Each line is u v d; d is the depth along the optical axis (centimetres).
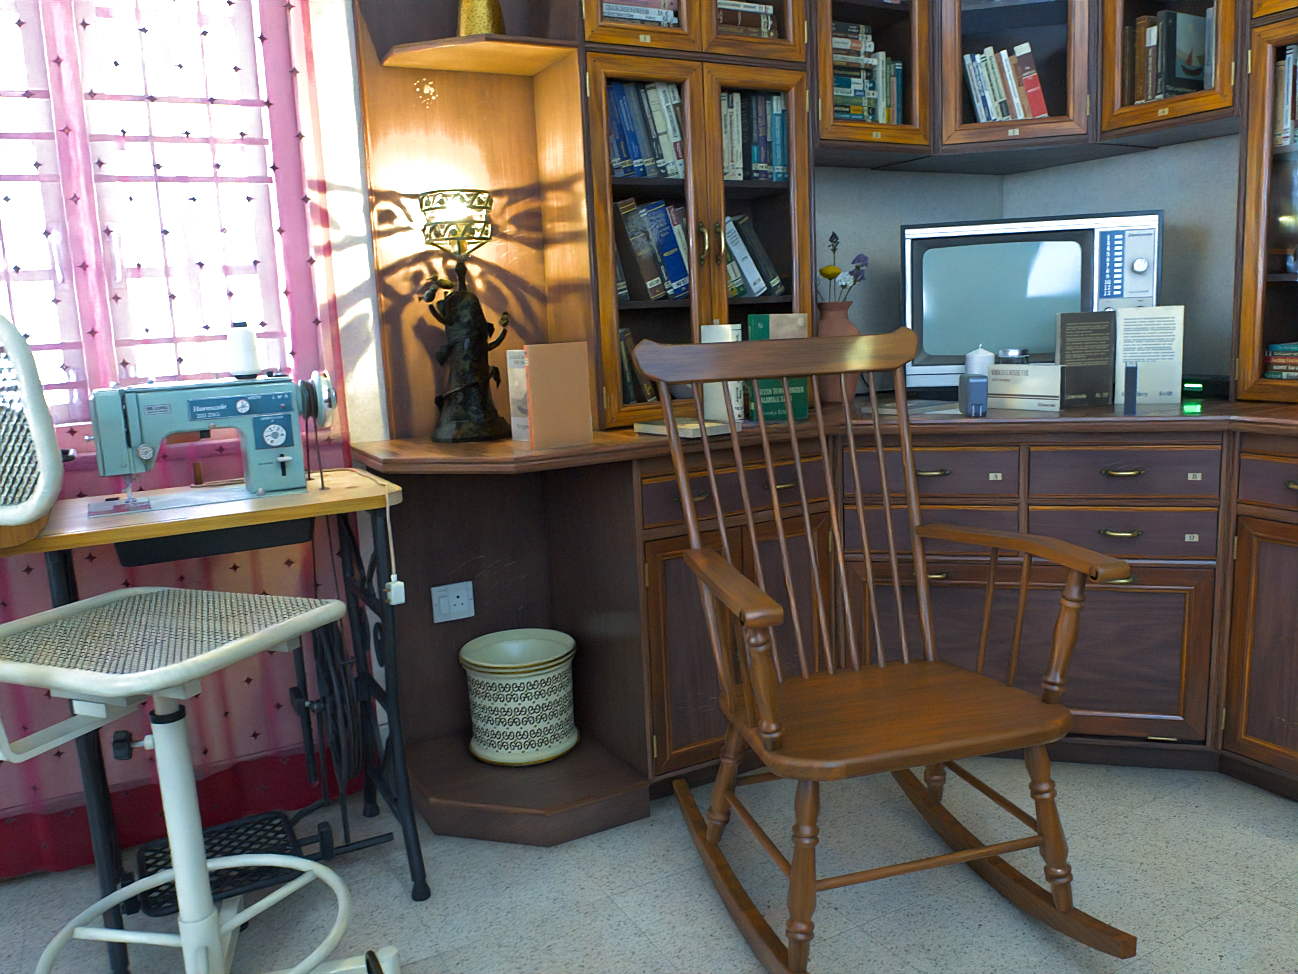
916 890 191.9
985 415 229.1
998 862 190.6
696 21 231.9
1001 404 241.5
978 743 157.4
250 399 187.1
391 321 232.7
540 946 180.1
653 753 223.7
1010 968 167.7
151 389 178.9
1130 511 221.6
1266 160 222.6
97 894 202.3
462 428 223.7
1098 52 255.2
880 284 301.6
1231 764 229.2
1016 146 265.3
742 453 225.5
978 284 256.0
